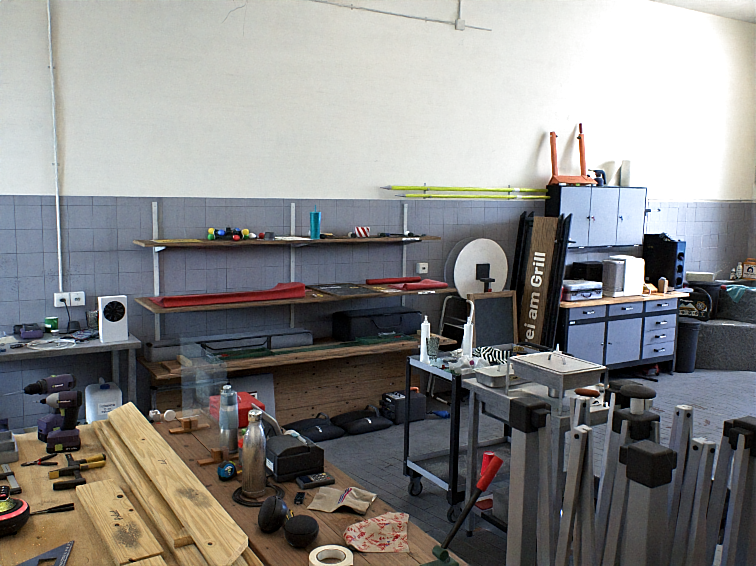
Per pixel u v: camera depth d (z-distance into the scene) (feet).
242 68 16.977
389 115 19.224
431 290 18.433
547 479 4.296
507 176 21.631
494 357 13.972
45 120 14.957
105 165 15.665
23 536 6.971
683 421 4.427
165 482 7.613
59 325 15.563
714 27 25.724
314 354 16.785
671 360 23.848
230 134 17.021
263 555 6.876
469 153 20.778
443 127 20.188
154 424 10.485
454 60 20.097
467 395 20.480
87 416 15.280
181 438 9.936
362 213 19.137
